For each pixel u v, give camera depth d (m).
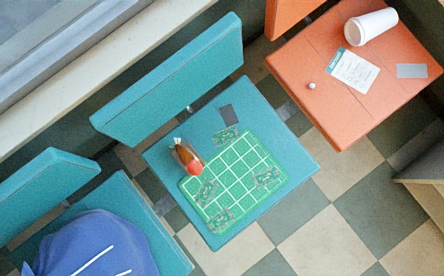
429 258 1.629
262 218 1.657
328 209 1.657
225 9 1.185
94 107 1.158
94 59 0.915
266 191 1.220
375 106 1.248
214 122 1.250
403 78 1.257
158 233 1.215
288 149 1.237
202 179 1.227
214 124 1.249
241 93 1.259
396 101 1.249
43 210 1.063
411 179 1.482
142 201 1.235
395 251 1.634
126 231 1.104
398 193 1.660
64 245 0.941
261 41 1.741
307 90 1.257
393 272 1.625
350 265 1.631
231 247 1.645
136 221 1.220
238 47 1.007
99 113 0.874
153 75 0.882
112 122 0.886
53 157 0.863
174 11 0.925
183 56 0.884
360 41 1.205
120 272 0.985
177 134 1.247
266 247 1.643
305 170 1.229
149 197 1.673
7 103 0.885
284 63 1.268
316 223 1.651
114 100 0.878
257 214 1.217
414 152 1.678
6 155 0.905
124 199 1.228
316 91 1.256
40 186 0.920
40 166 0.861
